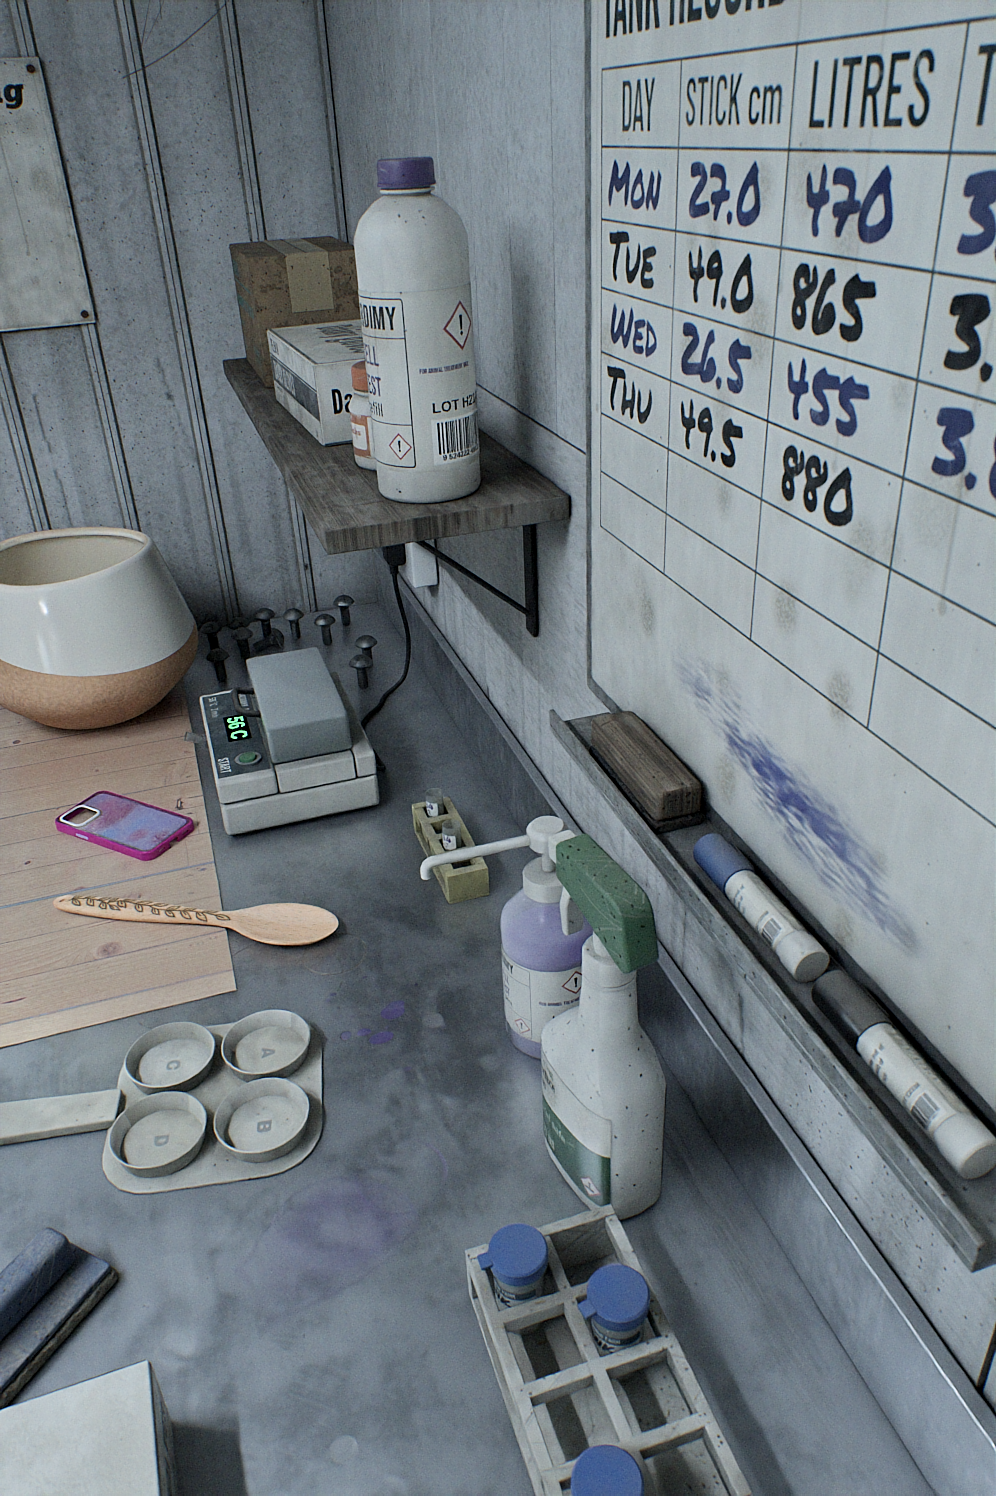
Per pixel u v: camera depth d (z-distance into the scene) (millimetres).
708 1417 595
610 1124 703
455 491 863
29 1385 673
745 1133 749
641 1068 704
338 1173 799
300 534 1677
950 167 398
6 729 1424
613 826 927
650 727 770
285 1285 723
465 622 1283
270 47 1378
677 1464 613
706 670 668
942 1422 574
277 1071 865
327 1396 659
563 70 732
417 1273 726
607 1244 721
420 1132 827
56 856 1166
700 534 641
